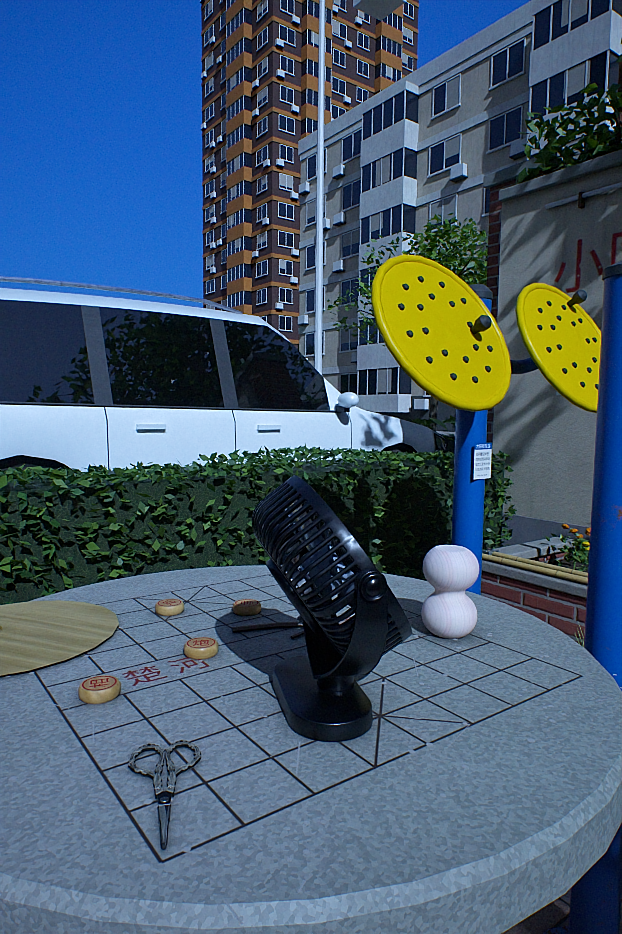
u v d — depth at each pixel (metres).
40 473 2.372
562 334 2.008
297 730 0.541
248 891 0.364
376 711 0.584
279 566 0.527
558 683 0.649
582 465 3.207
